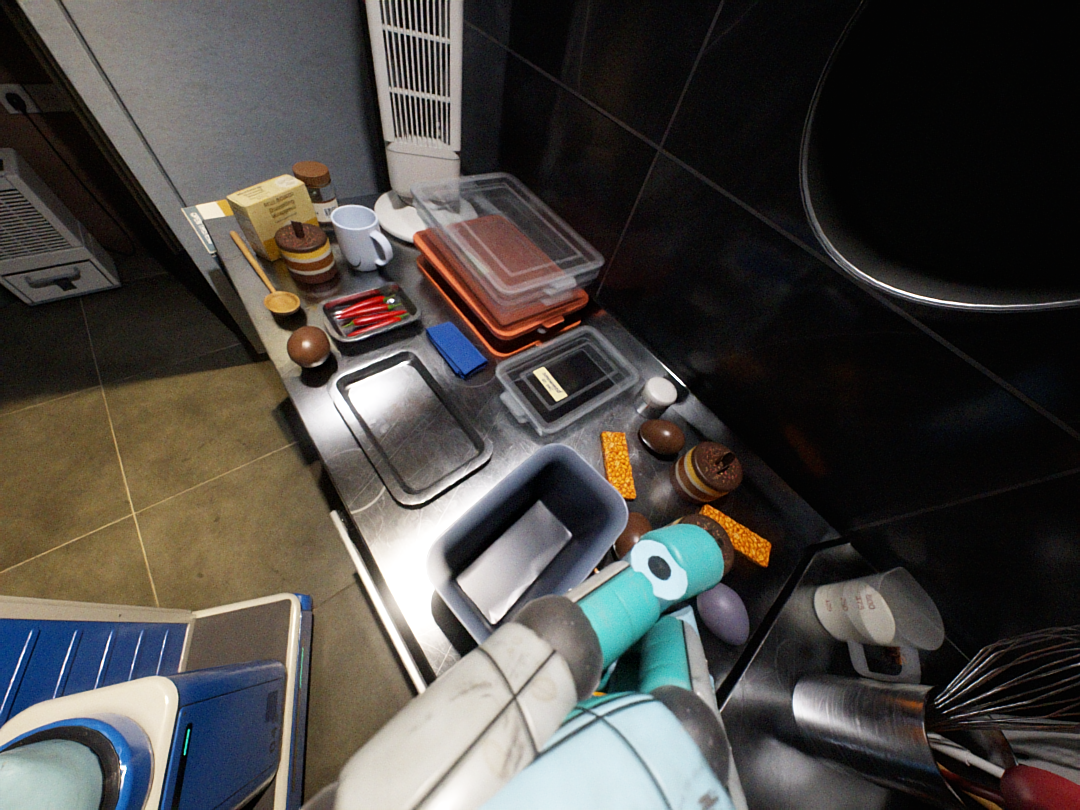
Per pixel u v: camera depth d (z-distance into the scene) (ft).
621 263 2.149
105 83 2.463
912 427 1.388
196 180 3.138
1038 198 0.805
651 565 0.363
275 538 3.798
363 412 1.783
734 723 1.381
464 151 2.877
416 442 1.754
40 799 1.149
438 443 1.776
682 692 0.262
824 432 1.658
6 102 3.826
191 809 1.628
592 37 1.694
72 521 3.488
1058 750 1.188
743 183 1.479
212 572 3.516
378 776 0.186
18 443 3.752
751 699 1.439
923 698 1.087
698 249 1.748
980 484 1.299
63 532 3.424
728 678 1.516
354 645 3.442
